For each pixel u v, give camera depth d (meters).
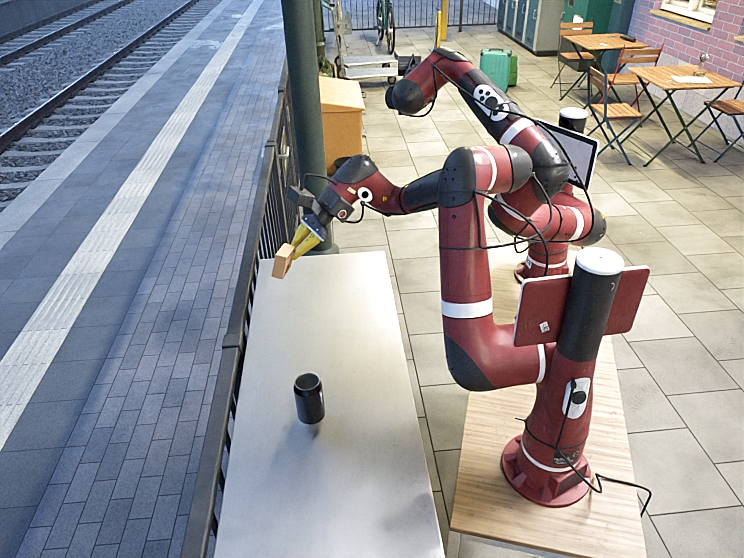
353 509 1.070
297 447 1.198
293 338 1.503
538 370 1.113
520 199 1.278
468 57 8.574
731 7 5.289
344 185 1.393
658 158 5.043
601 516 1.189
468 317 1.087
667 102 6.436
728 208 4.198
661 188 4.517
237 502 1.089
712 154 5.095
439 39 8.895
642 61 5.405
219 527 1.045
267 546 1.012
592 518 1.186
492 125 1.294
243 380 1.374
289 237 3.404
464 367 1.110
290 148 3.739
